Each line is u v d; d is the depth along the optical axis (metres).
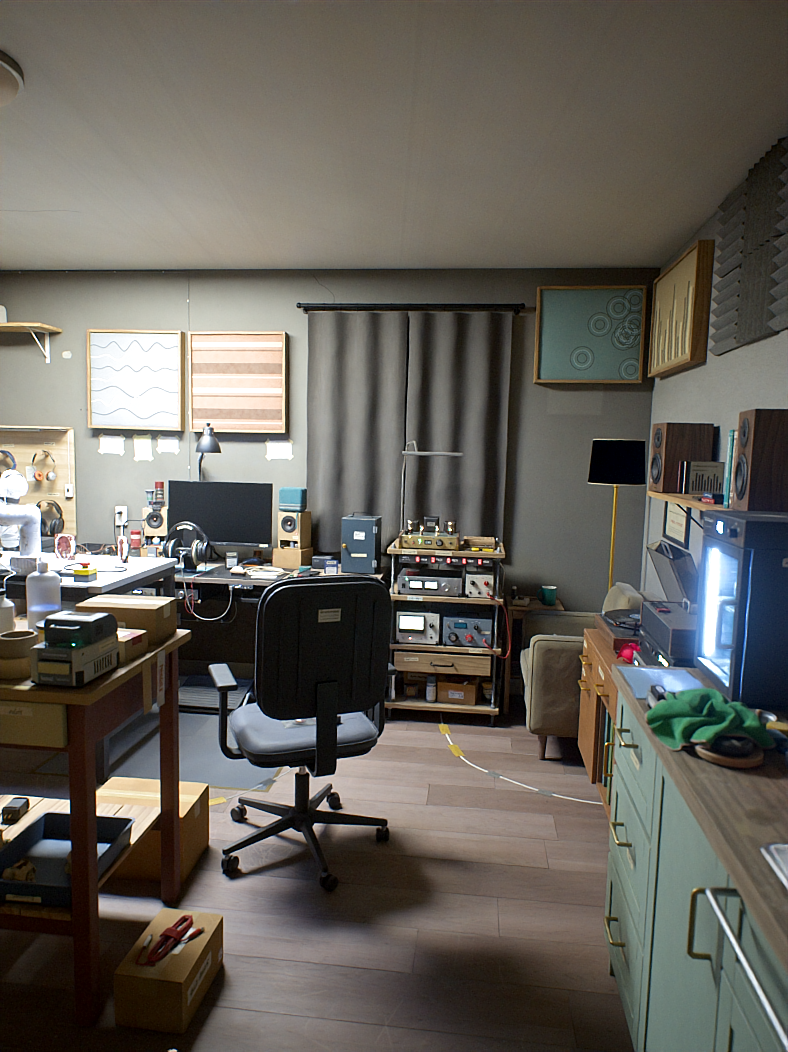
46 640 1.751
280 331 4.173
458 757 3.405
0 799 2.318
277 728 2.490
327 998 1.900
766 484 1.950
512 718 3.917
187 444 4.381
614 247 3.596
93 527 4.508
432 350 4.127
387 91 2.076
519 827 2.786
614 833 1.759
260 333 4.188
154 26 1.780
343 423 4.213
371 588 2.276
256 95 2.119
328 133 2.365
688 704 1.422
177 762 2.257
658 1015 1.456
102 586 2.958
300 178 2.769
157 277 4.292
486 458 4.109
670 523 3.549
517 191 2.852
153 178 2.807
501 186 2.802
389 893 2.355
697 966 1.230
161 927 1.951
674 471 2.925
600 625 3.058
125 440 4.423
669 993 1.386
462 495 4.190
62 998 1.879
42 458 4.464
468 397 4.129
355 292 4.169
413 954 2.073
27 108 2.238
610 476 3.819
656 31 1.749
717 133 2.295
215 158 2.595
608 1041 1.783
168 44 1.859
